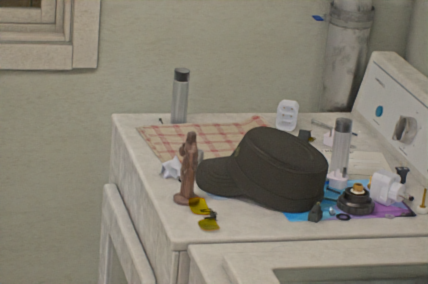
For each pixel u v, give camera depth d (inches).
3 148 117.04
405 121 104.66
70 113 117.38
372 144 109.85
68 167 119.48
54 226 121.53
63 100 116.70
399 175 99.80
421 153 103.03
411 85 107.18
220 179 95.76
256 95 121.58
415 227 93.42
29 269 122.65
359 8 115.08
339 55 116.78
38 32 115.02
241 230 90.14
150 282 93.01
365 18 115.37
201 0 116.33
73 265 123.72
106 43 115.60
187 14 116.51
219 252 86.35
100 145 119.44
